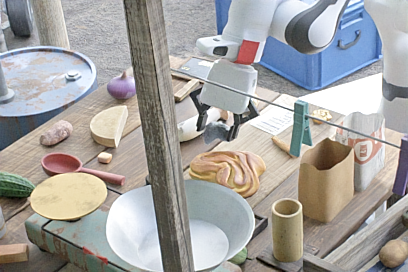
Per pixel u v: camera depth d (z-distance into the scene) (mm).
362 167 1880
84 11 4316
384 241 1851
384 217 1830
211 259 1594
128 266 1678
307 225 1843
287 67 3707
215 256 1599
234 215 1634
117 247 1563
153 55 1020
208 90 1964
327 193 1797
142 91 1065
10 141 2393
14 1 4000
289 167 1997
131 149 2087
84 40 4092
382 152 1934
